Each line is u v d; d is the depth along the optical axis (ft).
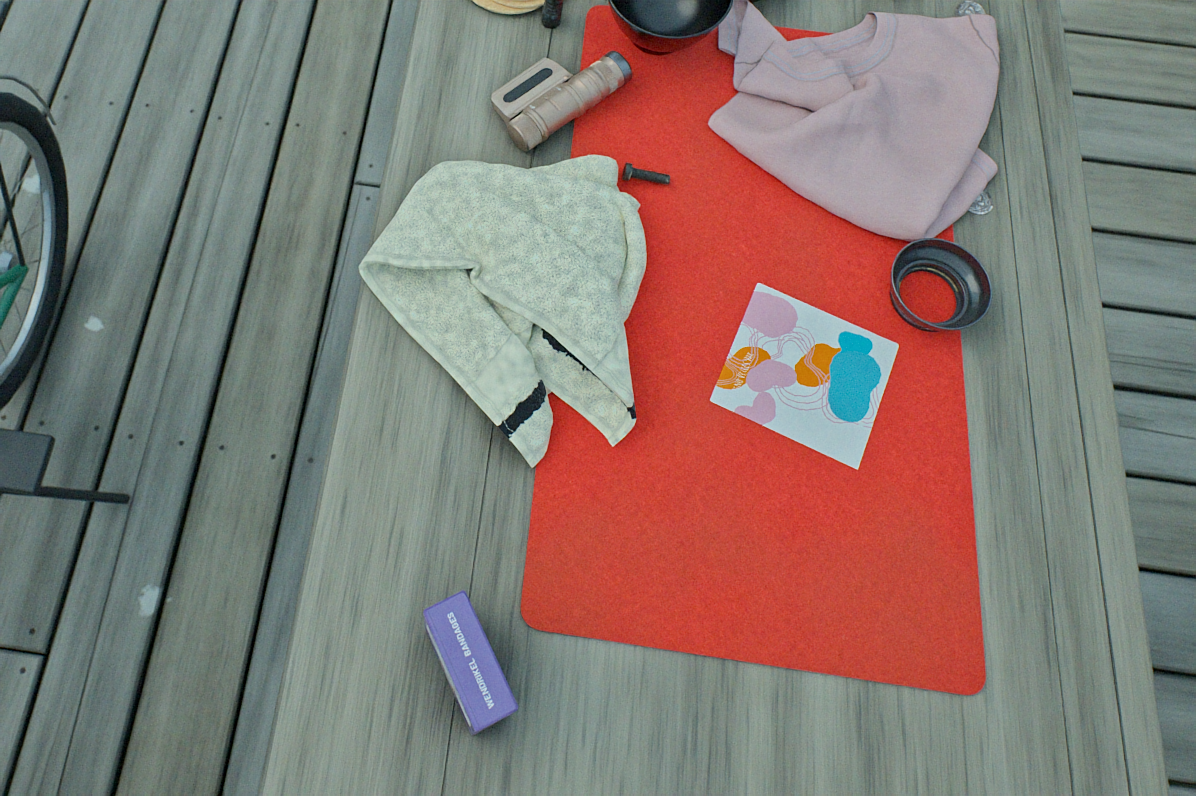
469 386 2.789
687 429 2.804
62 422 5.660
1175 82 6.753
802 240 3.059
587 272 2.779
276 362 5.831
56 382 5.758
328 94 6.623
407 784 2.428
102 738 4.984
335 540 2.670
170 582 5.316
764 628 2.584
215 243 6.146
